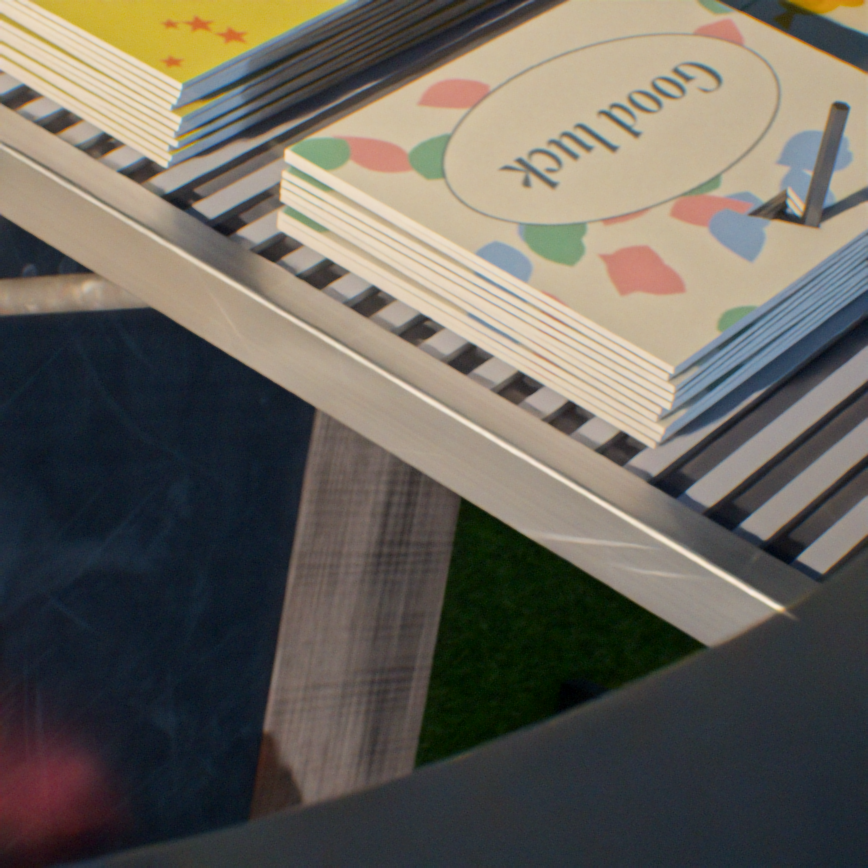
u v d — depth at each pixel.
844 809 0.058
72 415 0.777
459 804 0.061
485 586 2.671
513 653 2.772
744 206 0.317
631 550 0.286
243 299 0.310
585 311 0.294
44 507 0.777
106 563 0.807
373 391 0.302
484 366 0.305
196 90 0.325
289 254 0.318
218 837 0.061
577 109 0.330
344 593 0.915
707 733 0.063
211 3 0.337
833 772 0.060
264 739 0.900
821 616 0.070
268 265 0.314
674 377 0.291
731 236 0.311
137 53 0.325
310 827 0.061
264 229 0.322
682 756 0.062
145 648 0.833
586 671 2.907
